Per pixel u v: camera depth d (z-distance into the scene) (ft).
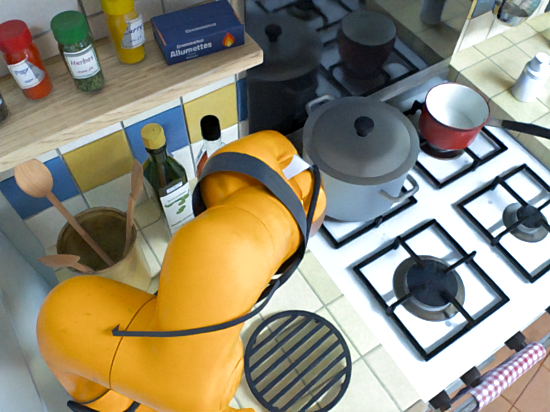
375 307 3.053
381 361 2.738
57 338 1.214
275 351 2.700
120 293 1.268
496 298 3.103
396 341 2.941
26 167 2.289
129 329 1.193
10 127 1.887
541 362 5.693
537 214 3.351
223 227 1.120
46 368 2.061
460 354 2.906
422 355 2.850
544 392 5.498
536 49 4.218
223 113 3.031
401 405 2.614
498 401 5.446
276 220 1.330
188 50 2.064
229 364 1.189
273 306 2.897
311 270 3.028
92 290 1.260
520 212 3.360
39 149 1.876
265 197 1.404
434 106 3.762
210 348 1.113
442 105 3.768
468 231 3.365
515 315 3.043
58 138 1.888
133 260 2.578
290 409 2.592
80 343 1.196
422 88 4.015
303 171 1.785
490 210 3.461
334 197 3.028
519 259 3.256
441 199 3.503
